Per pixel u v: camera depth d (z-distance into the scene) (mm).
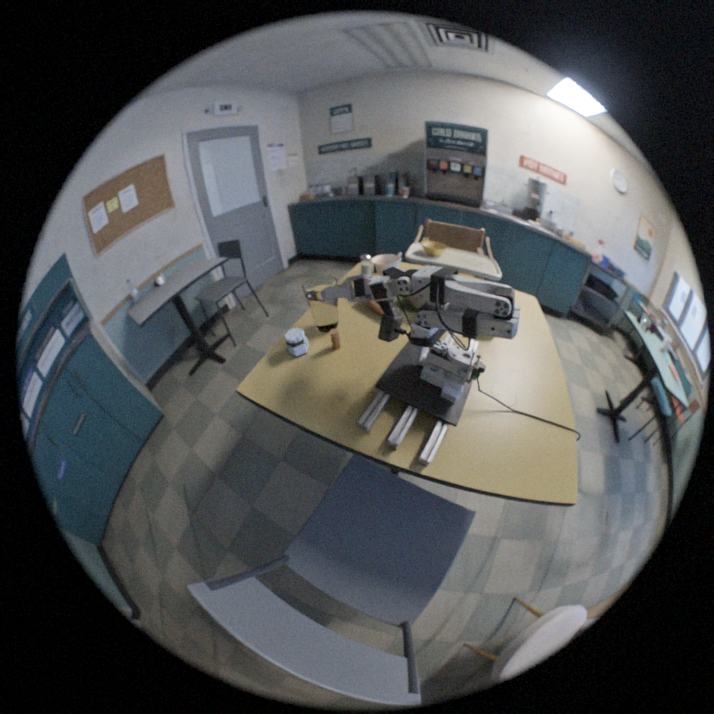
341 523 452
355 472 550
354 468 558
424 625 389
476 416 345
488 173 1466
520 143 980
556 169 949
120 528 434
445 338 458
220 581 159
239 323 1872
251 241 2021
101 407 587
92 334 489
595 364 1273
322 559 382
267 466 976
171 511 701
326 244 2515
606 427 850
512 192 1486
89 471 383
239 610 122
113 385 681
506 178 1401
